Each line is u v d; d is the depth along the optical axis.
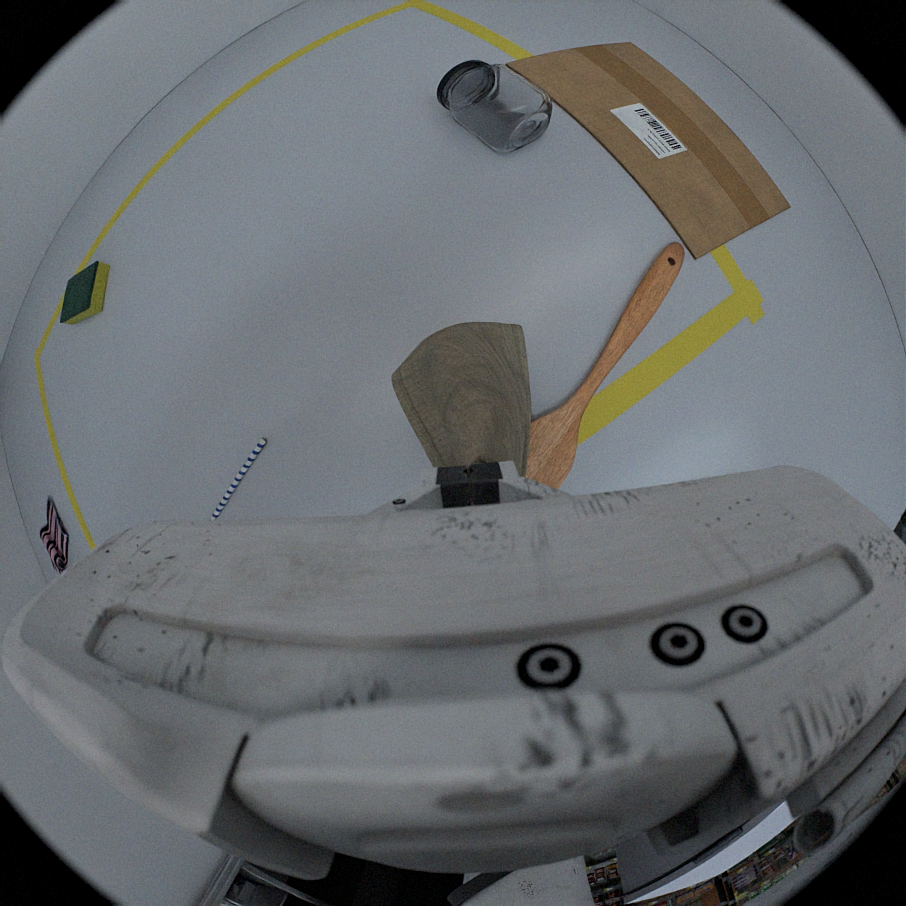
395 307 0.298
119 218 0.313
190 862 0.245
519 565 0.059
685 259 0.266
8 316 0.336
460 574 0.058
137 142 0.294
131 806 0.261
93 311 0.319
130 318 0.326
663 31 0.197
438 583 0.057
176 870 0.193
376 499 0.320
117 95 0.185
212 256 0.307
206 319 0.316
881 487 0.255
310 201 0.291
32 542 0.425
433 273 0.291
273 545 0.070
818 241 0.232
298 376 0.313
